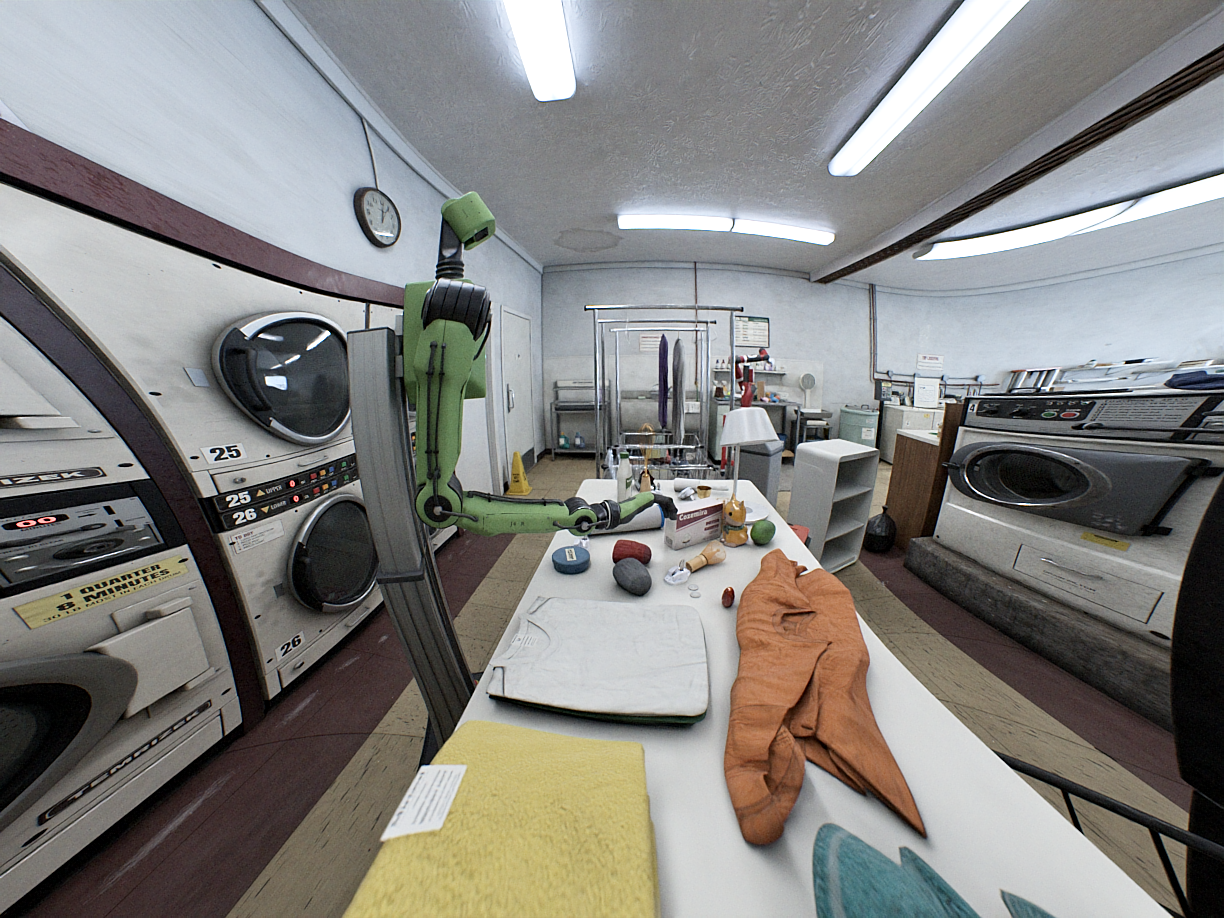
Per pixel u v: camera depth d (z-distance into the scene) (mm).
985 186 2070
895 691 417
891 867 252
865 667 426
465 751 267
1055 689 1245
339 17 1266
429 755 774
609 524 734
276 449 1083
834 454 1879
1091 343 4550
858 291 4663
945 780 343
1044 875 314
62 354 803
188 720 972
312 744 1014
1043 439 1380
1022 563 1443
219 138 1037
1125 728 1184
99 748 891
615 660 500
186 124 996
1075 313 4477
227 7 1147
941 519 1794
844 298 4721
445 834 221
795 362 5027
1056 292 4429
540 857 210
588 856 209
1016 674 1266
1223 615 451
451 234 622
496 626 1719
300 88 1251
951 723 390
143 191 888
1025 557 1433
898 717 387
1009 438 1472
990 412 1524
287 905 794
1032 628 1362
